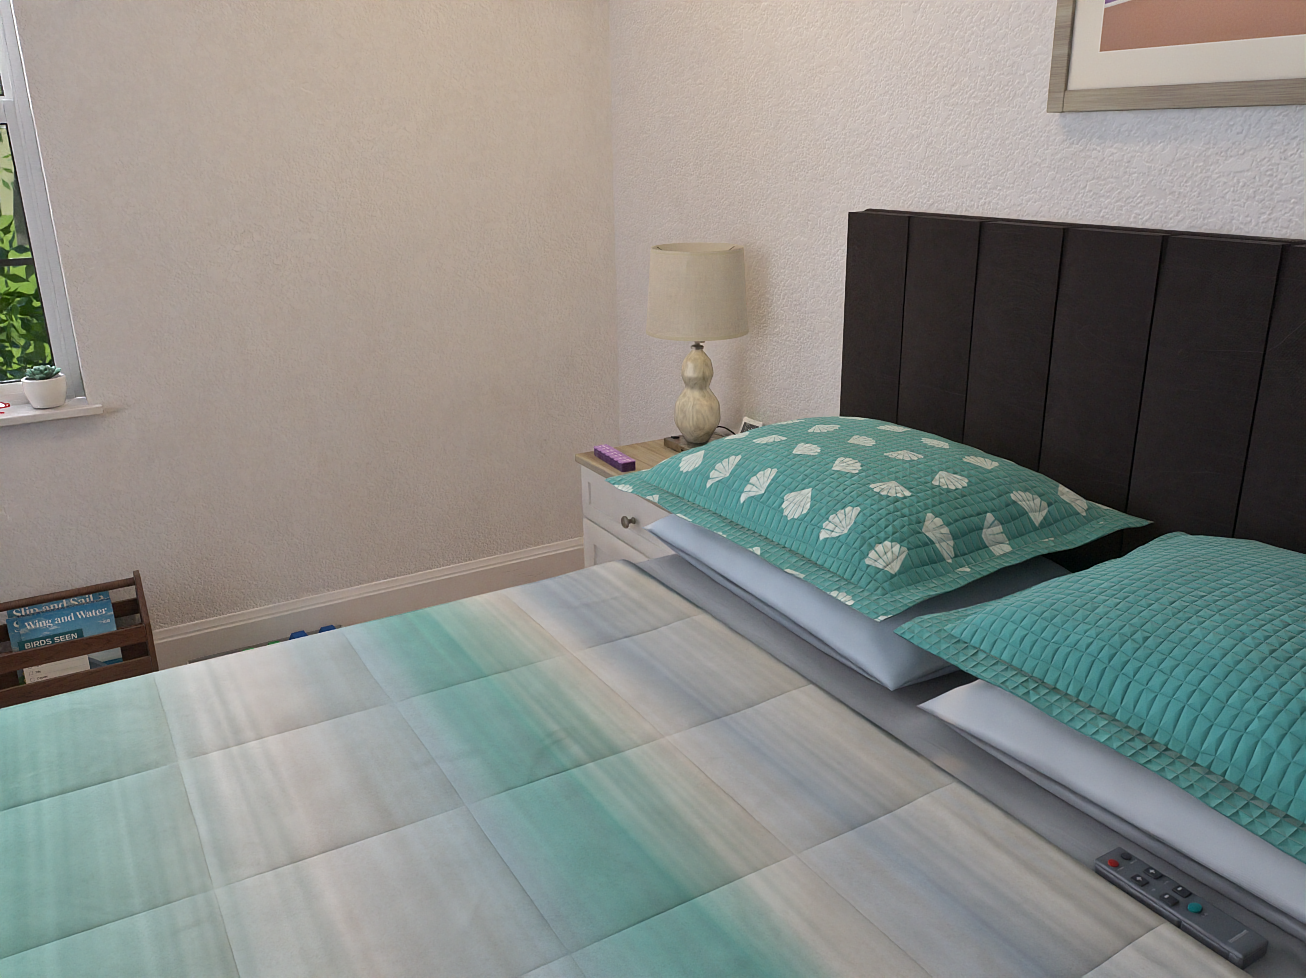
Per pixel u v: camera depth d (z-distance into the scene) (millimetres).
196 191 2608
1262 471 1521
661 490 1888
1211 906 1070
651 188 3001
